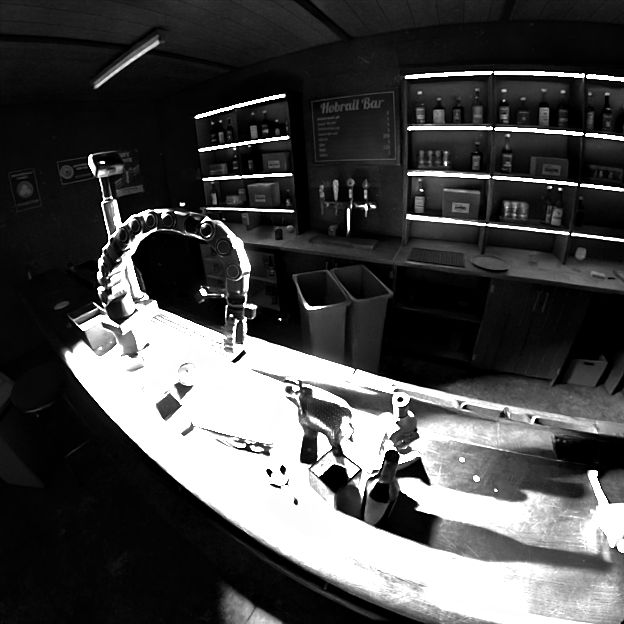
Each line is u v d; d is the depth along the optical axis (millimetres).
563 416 713
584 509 290
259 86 2732
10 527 863
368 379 1110
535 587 212
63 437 1558
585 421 658
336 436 549
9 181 2225
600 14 963
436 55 1814
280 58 2500
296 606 736
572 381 1544
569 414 1330
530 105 1570
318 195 2825
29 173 2397
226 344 604
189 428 656
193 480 497
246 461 564
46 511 1025
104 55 1751
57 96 2323
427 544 344
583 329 1774
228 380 829
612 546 202
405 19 1671
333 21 1759
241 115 2754
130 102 3301
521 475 412
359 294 2137
